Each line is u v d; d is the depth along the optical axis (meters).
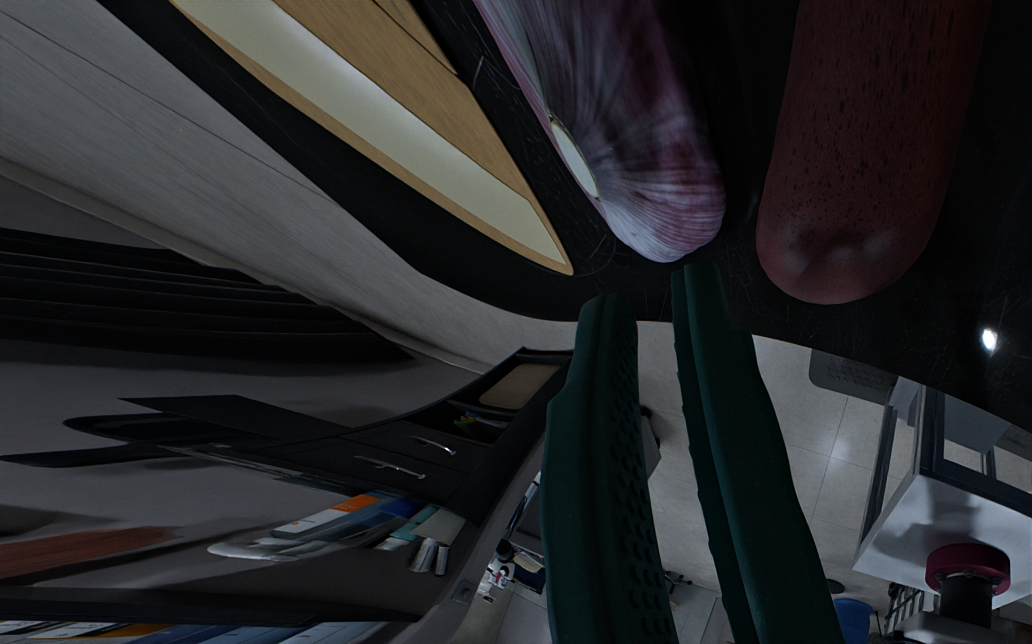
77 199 1.090
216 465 0.816
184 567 0.713
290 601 0.674
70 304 0.856
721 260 0.116
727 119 0.075
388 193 0.119
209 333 0.894
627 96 0.061
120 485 0.772
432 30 0.086
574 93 0.060
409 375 1.068
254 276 1.107
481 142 0.095
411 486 0.712
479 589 2.951
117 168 0.988
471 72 0.087
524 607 3.771
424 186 0.111
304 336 0.953
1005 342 0.126
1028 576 0.606
